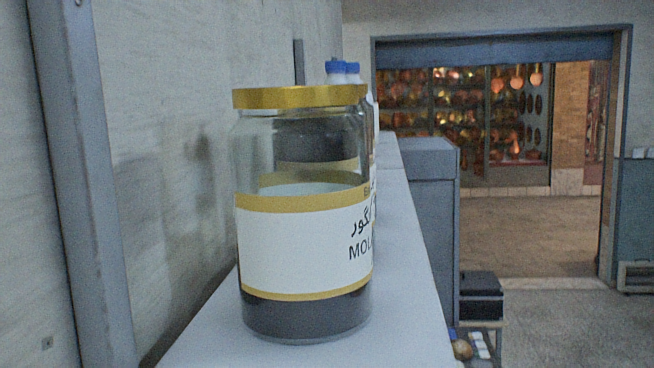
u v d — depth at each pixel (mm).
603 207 4719
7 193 270
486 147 8192
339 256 394
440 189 2203
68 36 288
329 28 2000
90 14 310
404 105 10051
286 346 403
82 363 328
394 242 652
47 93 294
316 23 1596
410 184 2204
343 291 401
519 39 4531
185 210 512
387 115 10329
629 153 4368
